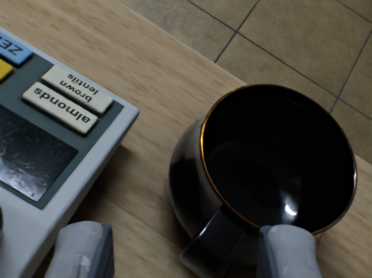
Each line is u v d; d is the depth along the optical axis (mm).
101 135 318
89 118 318
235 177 373
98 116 327
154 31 415
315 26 1740
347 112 1623
